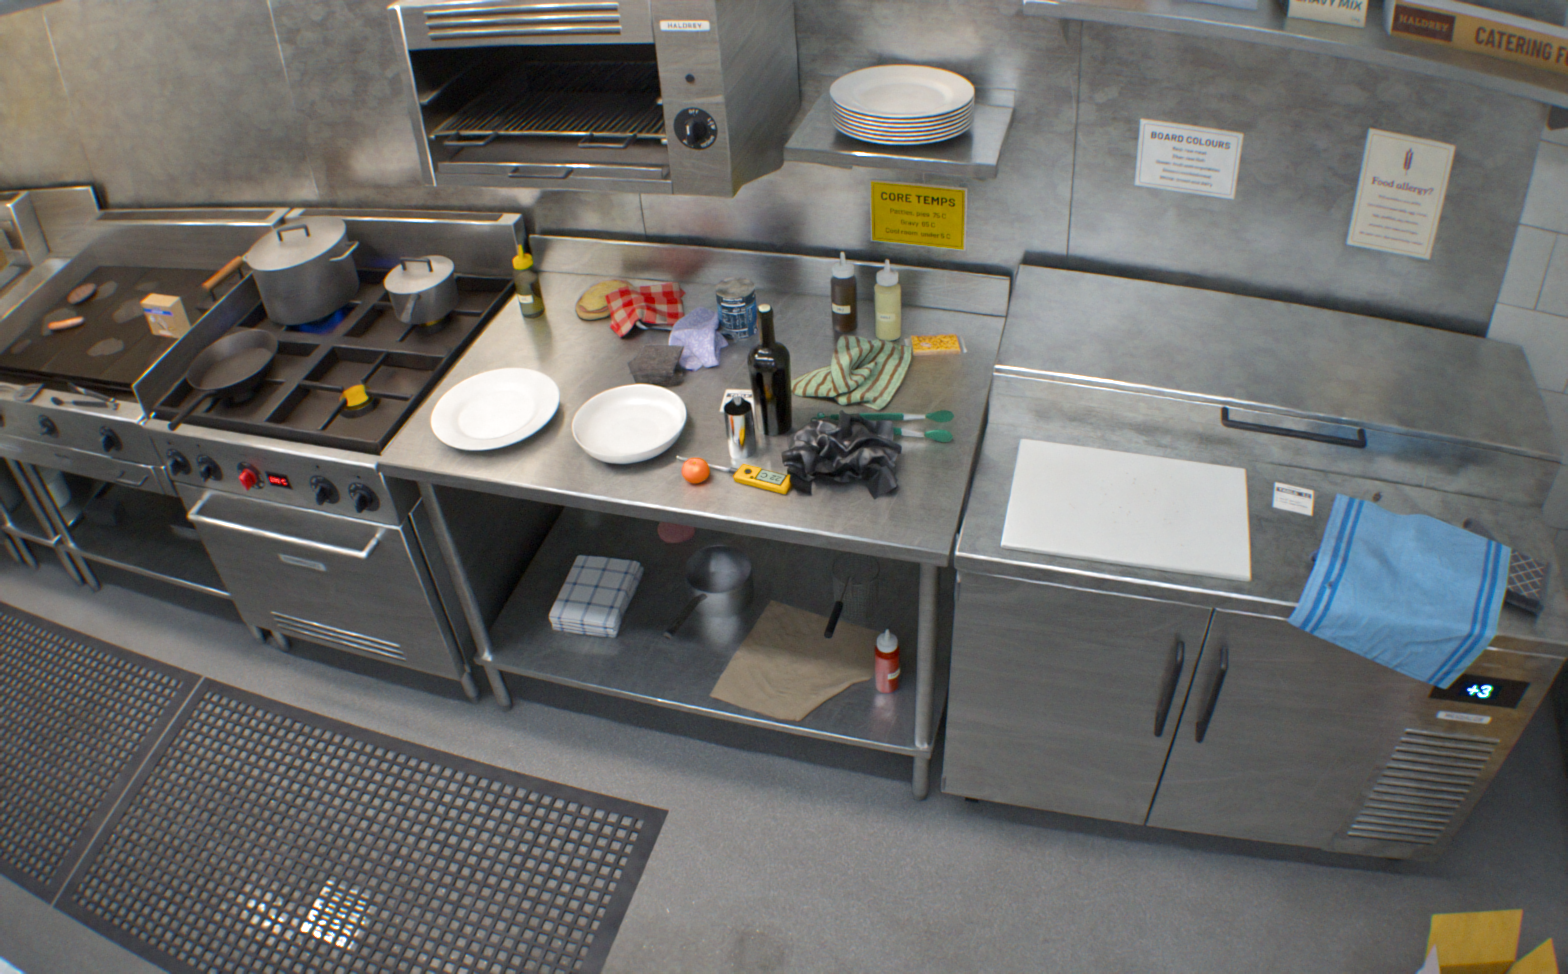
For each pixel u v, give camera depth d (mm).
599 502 2150
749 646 2735
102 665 3058
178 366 2577
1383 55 1634
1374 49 1634
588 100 2390
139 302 2925
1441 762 1996
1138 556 1925
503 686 2838
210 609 3228
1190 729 2129
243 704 2937
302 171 2841
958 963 2305
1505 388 2027
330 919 2419
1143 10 1737
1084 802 2377
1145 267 2377
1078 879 2437
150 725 2872
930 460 2169
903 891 2452
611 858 2555
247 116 2760
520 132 2081
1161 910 2353
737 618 2807
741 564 2888
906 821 2594
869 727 2534
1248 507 2019
